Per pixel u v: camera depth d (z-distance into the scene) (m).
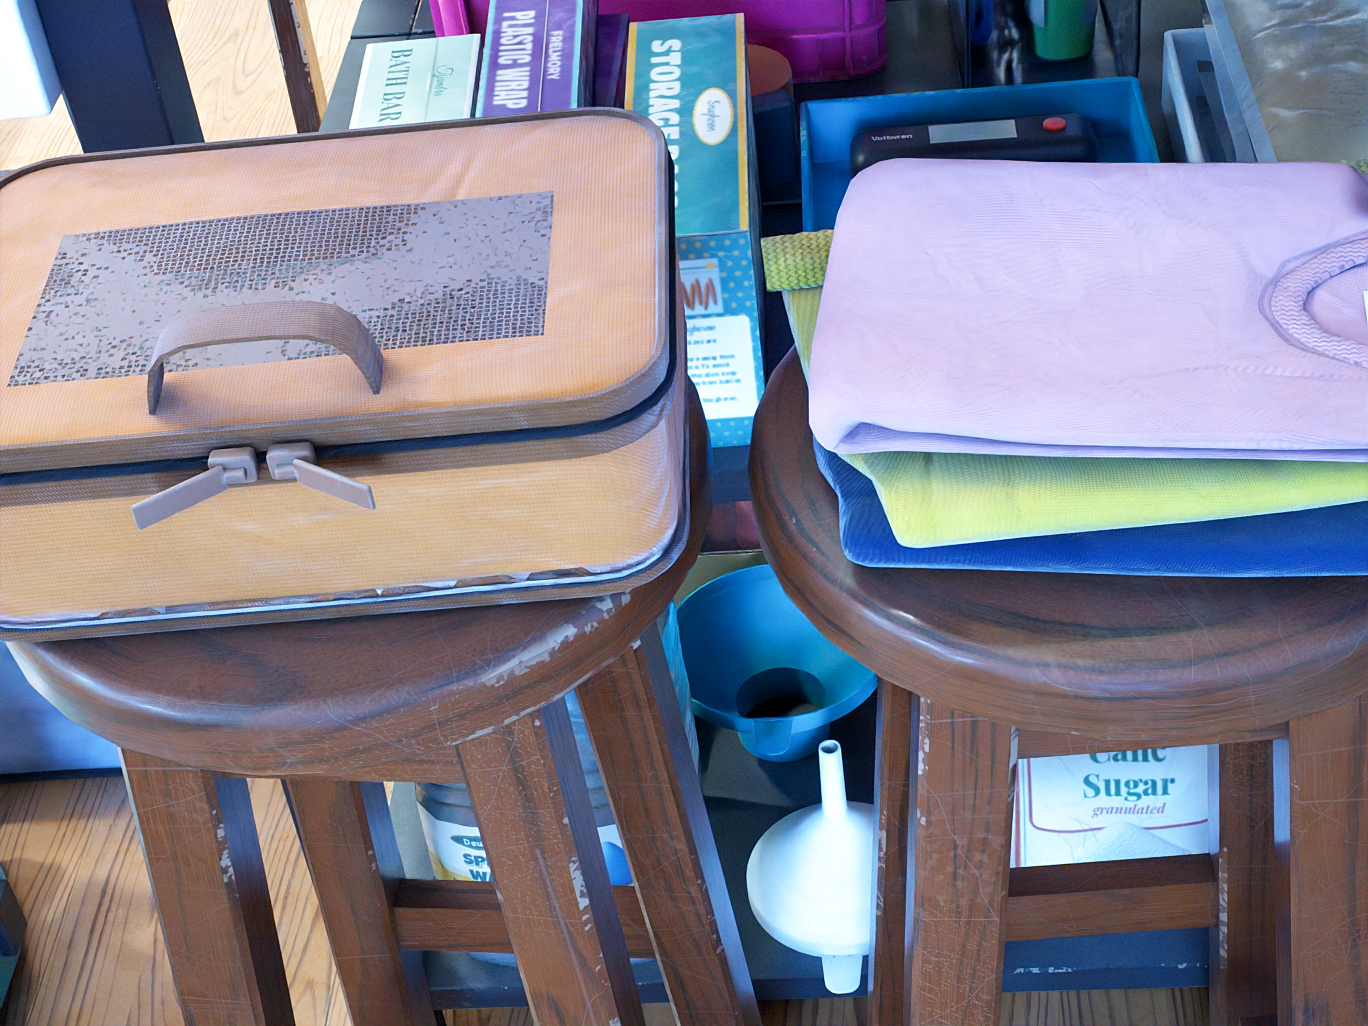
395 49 1.193
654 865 1.018
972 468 0.706
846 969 1.267
